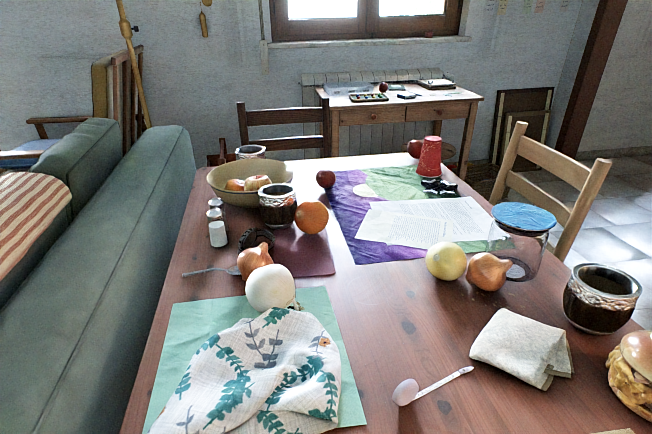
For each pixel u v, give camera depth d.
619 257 2.138
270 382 0.536
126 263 0.808
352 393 0.553
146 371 0.593
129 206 0.969
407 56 2.724
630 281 0.628
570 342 0.634
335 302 0.719
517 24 2.749
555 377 0.577
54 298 0.669
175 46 2.465
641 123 3.294
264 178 1.025
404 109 2.264
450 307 0.705
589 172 0.993
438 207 1.036
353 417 0.522
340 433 0.505
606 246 2.231
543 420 0.520
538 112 3.014
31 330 0.606
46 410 0.507
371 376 0.579
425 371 0.586
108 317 0.686
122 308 0.745
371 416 0.525
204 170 1.284
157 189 1.104
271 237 0.884
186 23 2.417
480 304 0.711
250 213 1.023
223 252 0.866
